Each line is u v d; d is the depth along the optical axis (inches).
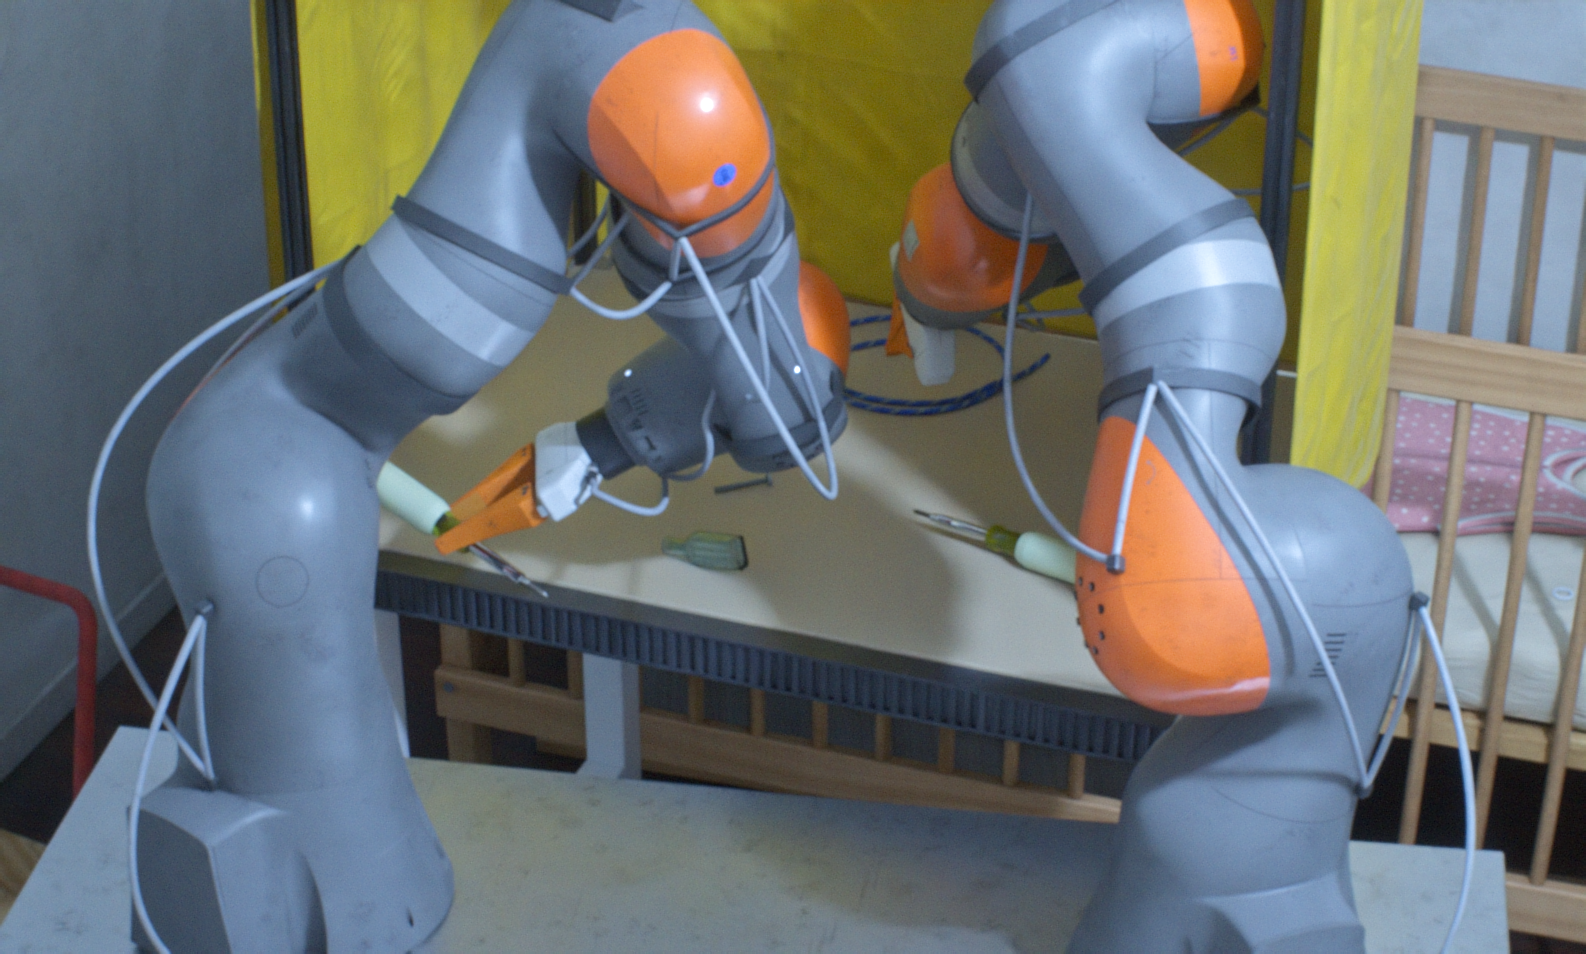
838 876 94.29
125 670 156.35
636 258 86.50
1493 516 130.51
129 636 157.65
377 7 104.14
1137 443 80.55
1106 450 82.14
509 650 139.31
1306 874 83.99
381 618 106.91
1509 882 126.93
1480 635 123.43
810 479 84.76
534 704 140.13
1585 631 120.19
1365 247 100.46
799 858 95.11
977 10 113.76
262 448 83.10
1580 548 129.90
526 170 82.93
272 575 82.39
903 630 99.52
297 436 83.72
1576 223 145.52
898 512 106.39
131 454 155.66
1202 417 80.95
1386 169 101.61
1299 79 84.94
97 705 153.37
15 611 146.79
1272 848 83.27
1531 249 144.53
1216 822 83.47
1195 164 114.14
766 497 107.27
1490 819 145.34
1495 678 122.58
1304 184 97.22
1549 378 115.37
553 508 95.22
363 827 88.83
